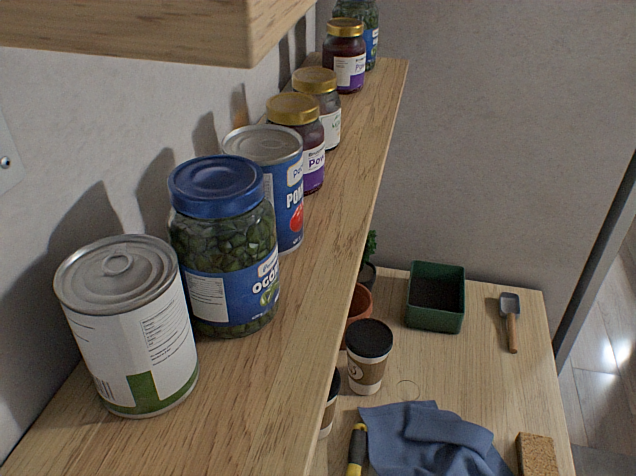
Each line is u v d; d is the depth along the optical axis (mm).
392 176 1216
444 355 1129
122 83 415
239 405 376
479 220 1238
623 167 1087
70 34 131
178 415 369
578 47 967
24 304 341
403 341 1160
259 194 369
